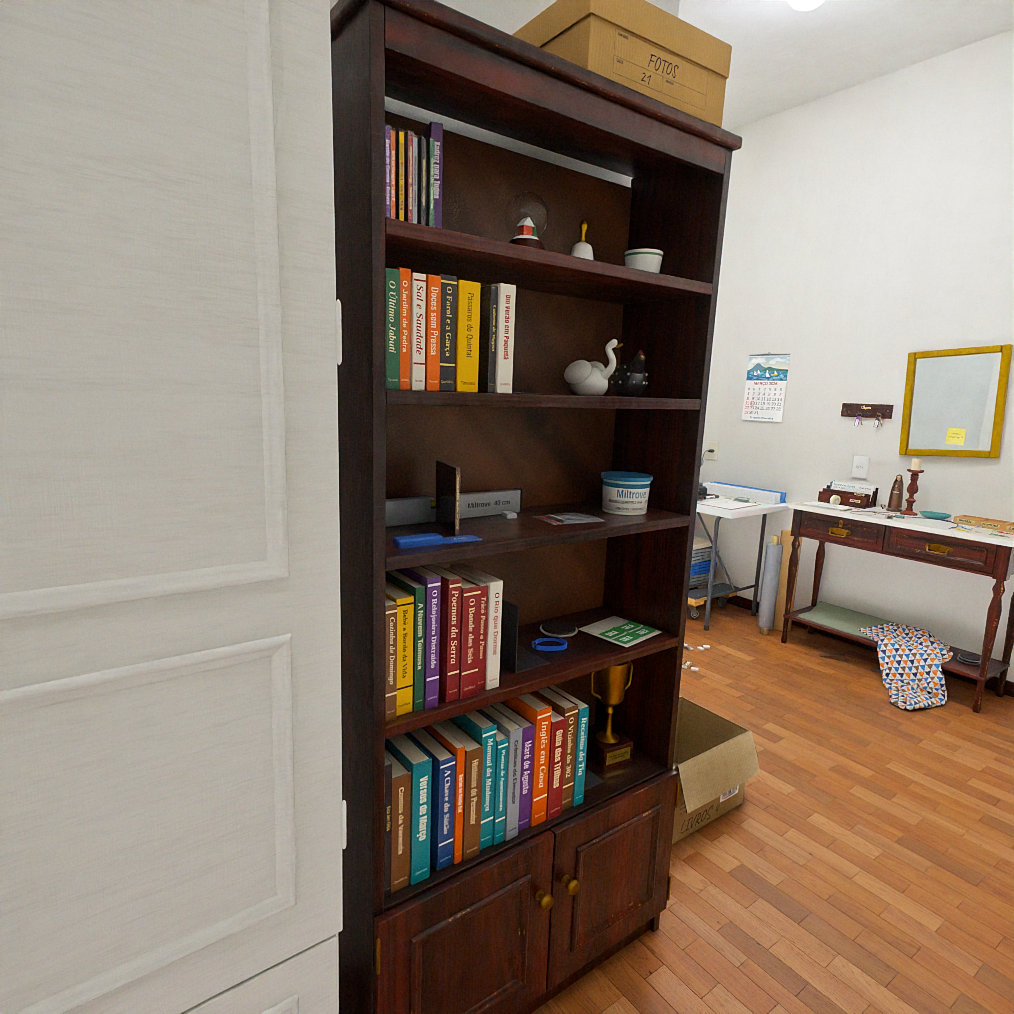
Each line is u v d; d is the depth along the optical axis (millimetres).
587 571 1644
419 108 1200
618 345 1303
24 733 615
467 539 1135
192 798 719
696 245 1378
